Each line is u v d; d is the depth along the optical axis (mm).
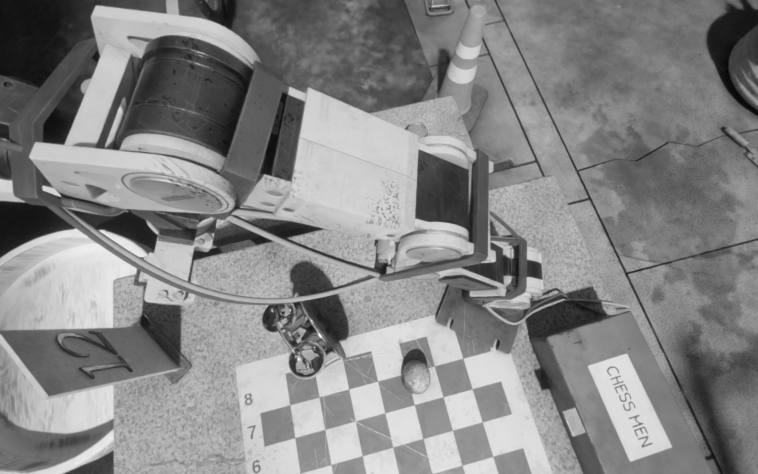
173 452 498
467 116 1488
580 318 547
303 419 508
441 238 200
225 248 1344
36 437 967
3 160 170
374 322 550
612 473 418
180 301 277
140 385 526
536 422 502
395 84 1573
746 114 1495
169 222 203
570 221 597
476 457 489
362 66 1608
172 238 247
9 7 1760
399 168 199
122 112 185
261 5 1737
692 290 1266
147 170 129
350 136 185
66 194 162
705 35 1633
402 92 1559
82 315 1070
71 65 164
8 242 1366
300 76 1596
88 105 153
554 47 1625
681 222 1348
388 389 519
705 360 1192
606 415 438
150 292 267
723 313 1239
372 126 195
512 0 1721
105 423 975
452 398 514
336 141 180
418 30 1670
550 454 490
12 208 1411
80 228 171
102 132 156
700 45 1615
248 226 195
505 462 487
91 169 132
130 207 174
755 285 1268
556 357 461
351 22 1693
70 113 179
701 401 1152
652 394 445
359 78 1587
